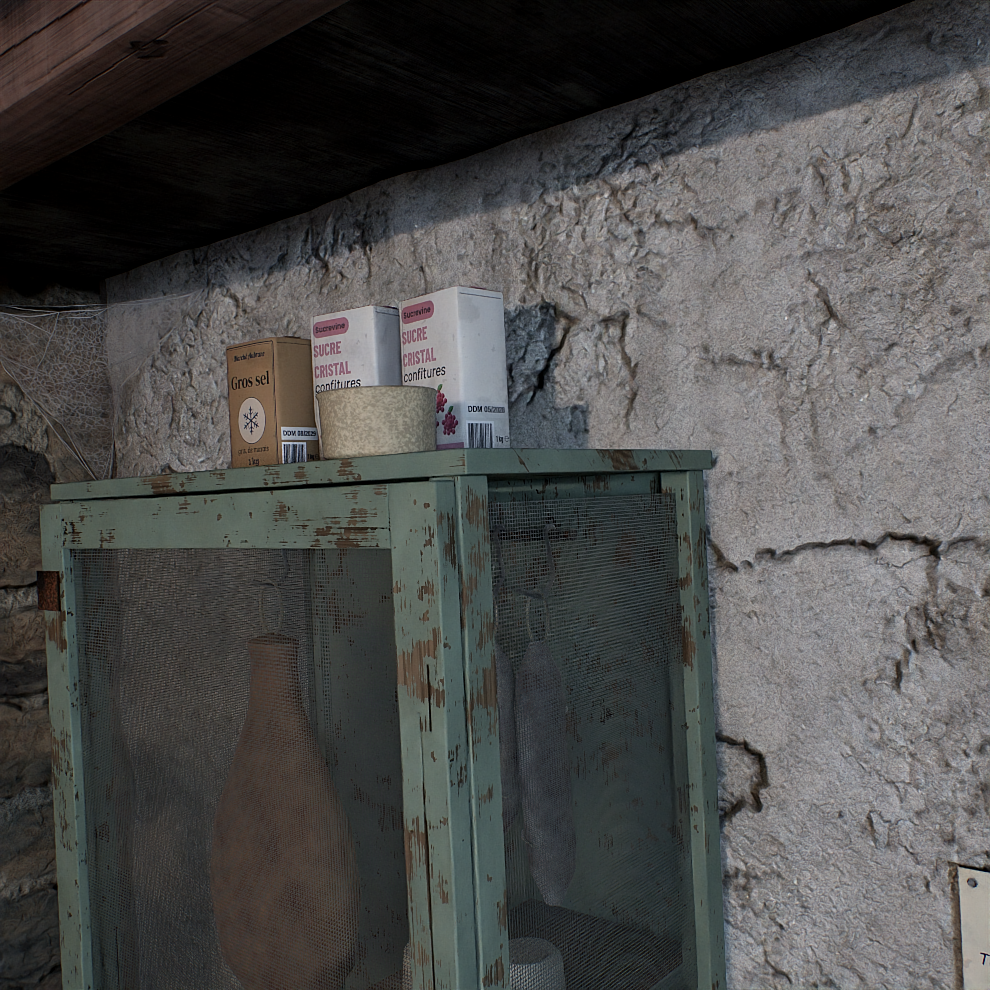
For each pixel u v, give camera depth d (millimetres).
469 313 931
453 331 927
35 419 1560
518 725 802
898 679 834
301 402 1085
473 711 668
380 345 1000
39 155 760
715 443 929
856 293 854
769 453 894
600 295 1006
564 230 1050
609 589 829
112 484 946
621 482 966
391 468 701
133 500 889
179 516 842
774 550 892
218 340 1439
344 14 784
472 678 669
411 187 1168
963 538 792
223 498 801
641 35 844
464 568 666
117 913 1026
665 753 944
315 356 1041
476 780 668
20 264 1516
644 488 950
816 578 876
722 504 926
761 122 891
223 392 1444
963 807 801
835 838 867
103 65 612
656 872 865
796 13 817
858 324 850
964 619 805
